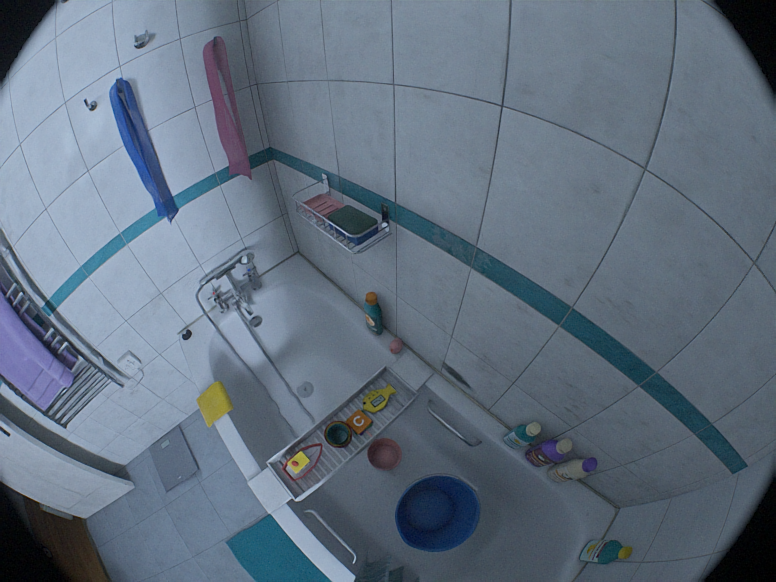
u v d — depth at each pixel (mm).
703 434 209
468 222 473
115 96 358
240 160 787
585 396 447
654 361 290
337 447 709
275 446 969
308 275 1196
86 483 558
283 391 1245
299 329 1329
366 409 816
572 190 298
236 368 1117
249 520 903
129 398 880
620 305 314
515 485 749
